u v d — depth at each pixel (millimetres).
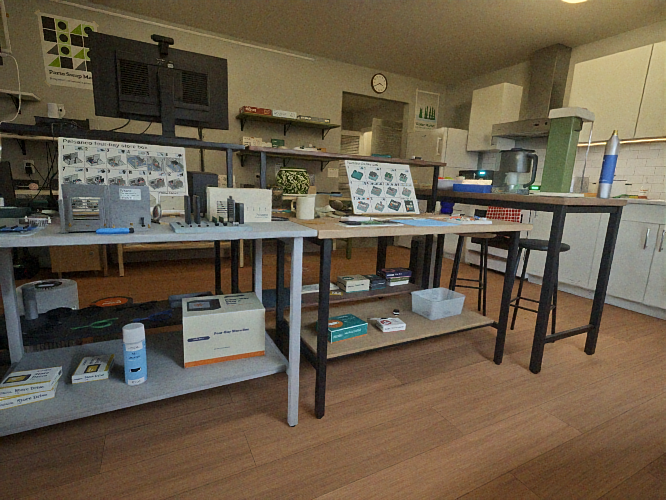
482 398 1623
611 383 1809
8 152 3180
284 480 1135
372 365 1866
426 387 1688
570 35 3471
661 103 2890
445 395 1631
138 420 1380
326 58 4373
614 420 1518
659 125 2906
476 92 4452
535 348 1844
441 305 2133
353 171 1829
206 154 3934
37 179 3305
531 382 1778
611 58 3176
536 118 3659
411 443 1321
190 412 1437
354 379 1727
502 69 4486
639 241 2825
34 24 3109
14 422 1008
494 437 1375
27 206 1356
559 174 1776
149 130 3642
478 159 4867
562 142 1755
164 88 1526
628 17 3087
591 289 3144
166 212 1383
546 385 1758
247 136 4104
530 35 3501
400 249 5219
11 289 1300
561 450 1326
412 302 2162
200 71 1607
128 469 1154
